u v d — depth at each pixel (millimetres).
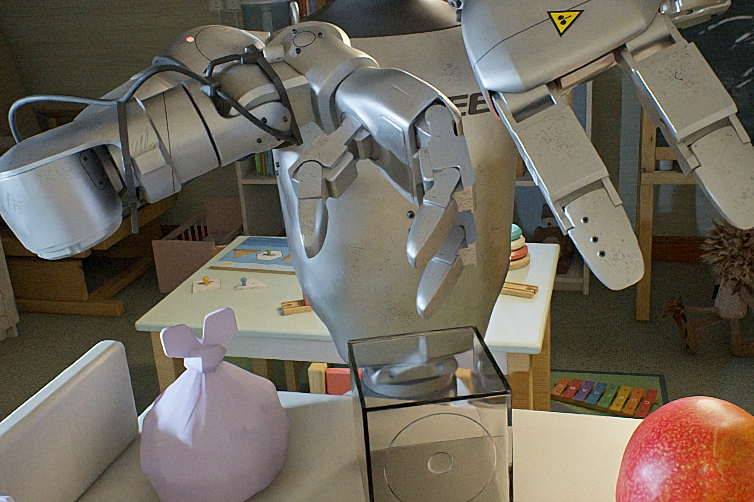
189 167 546
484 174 698
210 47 651
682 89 358
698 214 3066
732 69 2507
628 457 420
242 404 468
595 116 3039
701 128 354
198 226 3613
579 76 379
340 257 702
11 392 2537
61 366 2673
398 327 734
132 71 3450
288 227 745
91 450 503
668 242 3115
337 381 1428
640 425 429
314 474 505
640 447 414
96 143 516
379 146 530
